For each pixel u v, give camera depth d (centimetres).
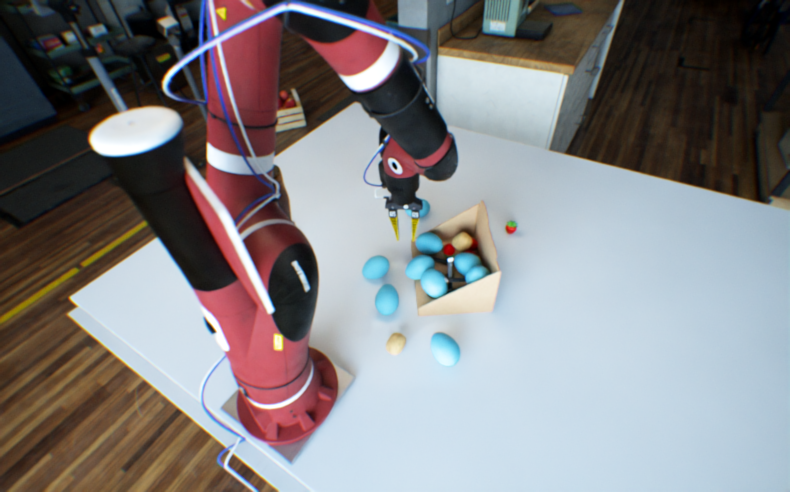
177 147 38.9
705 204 118.3
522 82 170.5
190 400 83.4
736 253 104.1
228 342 58.8
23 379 170.9
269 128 62.6
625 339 88.0
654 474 69.2
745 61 364.7
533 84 168.7
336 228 119.0
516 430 75.6
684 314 91.8
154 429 152.9
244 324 56.9
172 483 139.2
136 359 91.0
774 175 222.0
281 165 145.0
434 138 64.4
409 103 56.2
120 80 408.8
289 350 61.1
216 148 61.9
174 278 107.9
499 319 93.4
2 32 346.2
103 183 275.3
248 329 58.0
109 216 248.7
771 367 81.8
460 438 75.0
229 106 58.3
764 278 97.9
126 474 142.0
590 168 134.1
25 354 179.8
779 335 86.8
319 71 399.1
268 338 58.9
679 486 67.8
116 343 94.4
